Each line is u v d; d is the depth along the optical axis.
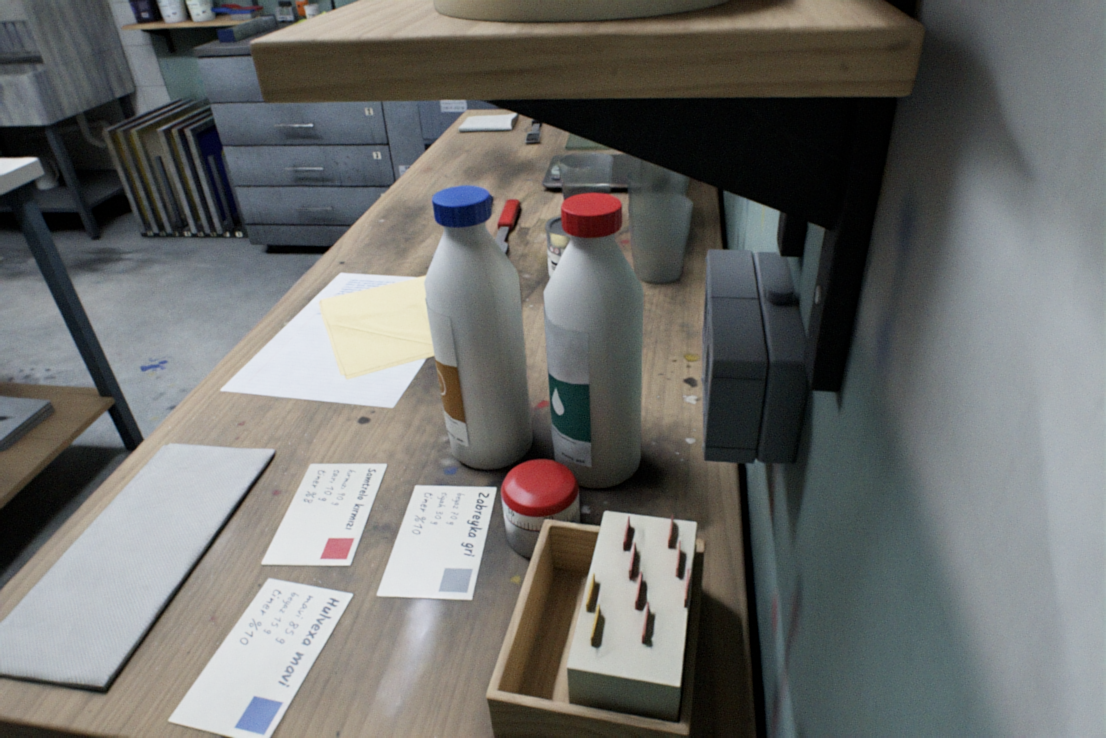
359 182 3.065
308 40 0.206
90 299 3.068
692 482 0.657
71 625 0.549
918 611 0.208
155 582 0.580
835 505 0.319
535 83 0.202
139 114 3.513
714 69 0.193
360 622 0.547
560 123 0.285
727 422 0.414
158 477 0.690
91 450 2.202
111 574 0.591
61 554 0.618
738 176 0.286
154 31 3.523
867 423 0.273
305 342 0.895
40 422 1.955
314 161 3.042
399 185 1.362
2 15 3.633
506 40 0.197
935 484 0.200
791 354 0.393
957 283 0.191
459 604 0.556
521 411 0.666
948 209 0.200
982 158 0.178
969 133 0.187
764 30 0.187
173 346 2.703
